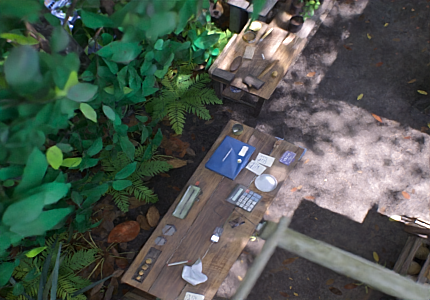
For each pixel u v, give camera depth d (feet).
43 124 4.080
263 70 8.156
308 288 8.966
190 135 9.912
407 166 9.661
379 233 9.261
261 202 6.948
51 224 3.799
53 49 2.994
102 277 9.059
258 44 8.308
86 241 9.266
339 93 10.163
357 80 10.250
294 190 9.530
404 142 9.816
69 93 3.588
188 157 9.768
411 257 8.543
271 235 3.062
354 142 9.828
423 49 10.451
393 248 9.172
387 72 10.300
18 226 3.544
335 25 10.663
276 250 9.184
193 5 4.134
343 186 9.550
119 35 6.569
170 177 9.645
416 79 10.242
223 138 7.252
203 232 6.826
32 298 8.215
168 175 9.650
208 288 6.592
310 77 10.283
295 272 9.049
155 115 9.448
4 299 8.140
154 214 9.366
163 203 9.485
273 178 7.024
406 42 10.515
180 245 6.773
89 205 7.670
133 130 7.755
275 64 8.121
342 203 9.447
